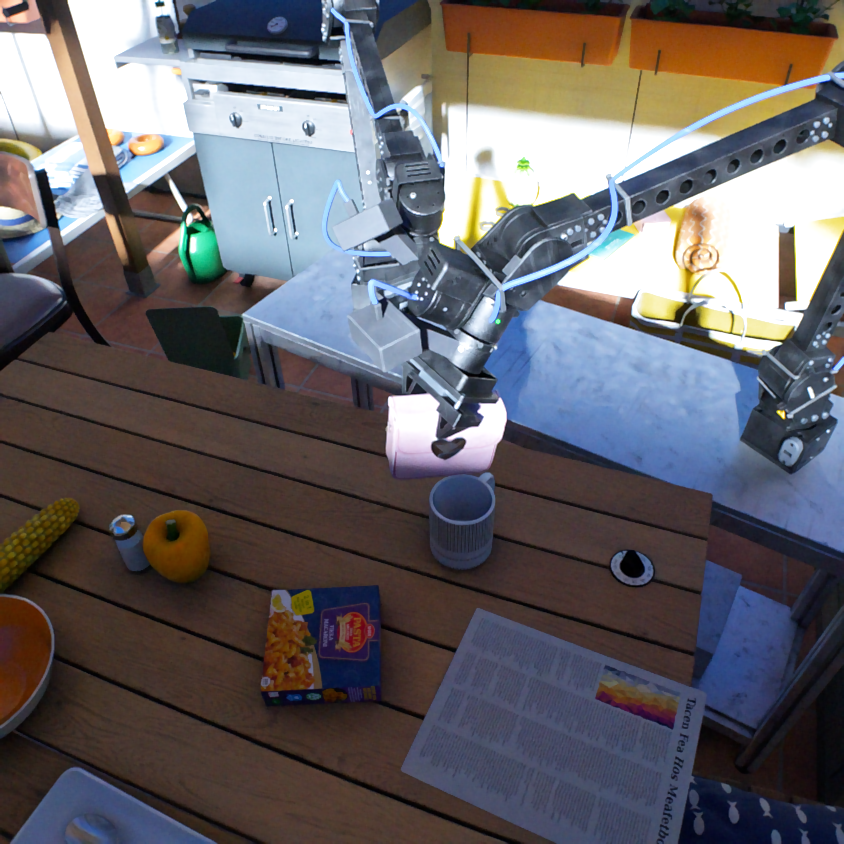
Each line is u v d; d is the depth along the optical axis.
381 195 0.963
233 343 2.378
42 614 0.800
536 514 0.976
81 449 1.088
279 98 2.124
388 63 2.084
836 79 0.699
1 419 1.143
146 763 0.739
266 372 1.481
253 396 1.171
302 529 0.966
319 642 0.800
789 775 1.404
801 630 1.492
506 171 2.747
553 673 0.805
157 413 1.145
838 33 2.065
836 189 2.354
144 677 0.812
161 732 0.764
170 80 3.009
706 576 1.468
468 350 0.760
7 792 0.717
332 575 0.911
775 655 1.440
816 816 0.863
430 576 0.913
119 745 0.754
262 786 0.721
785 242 2.535
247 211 2.451
